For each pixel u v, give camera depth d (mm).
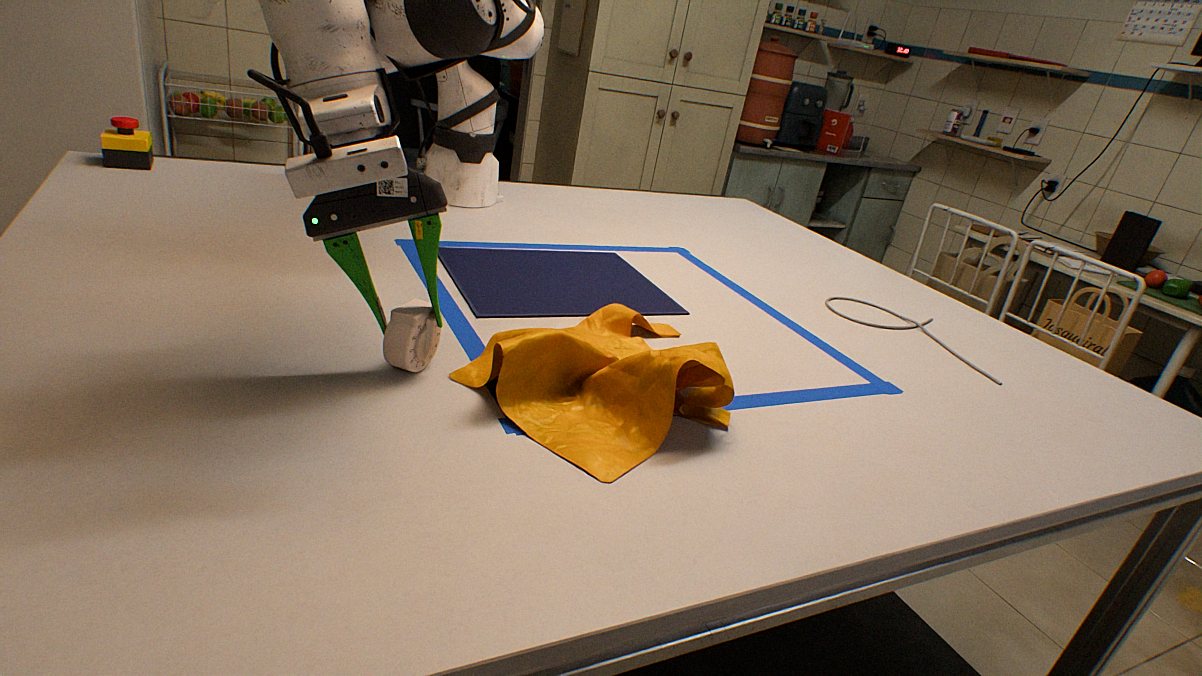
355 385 696
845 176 3824
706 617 520
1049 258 2604
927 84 3737
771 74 3139
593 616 480
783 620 595
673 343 933
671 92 2929
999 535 685
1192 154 2713
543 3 2962
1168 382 2271
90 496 498
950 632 1788
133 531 476
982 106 3468
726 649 1305
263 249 976
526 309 940
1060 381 1066
